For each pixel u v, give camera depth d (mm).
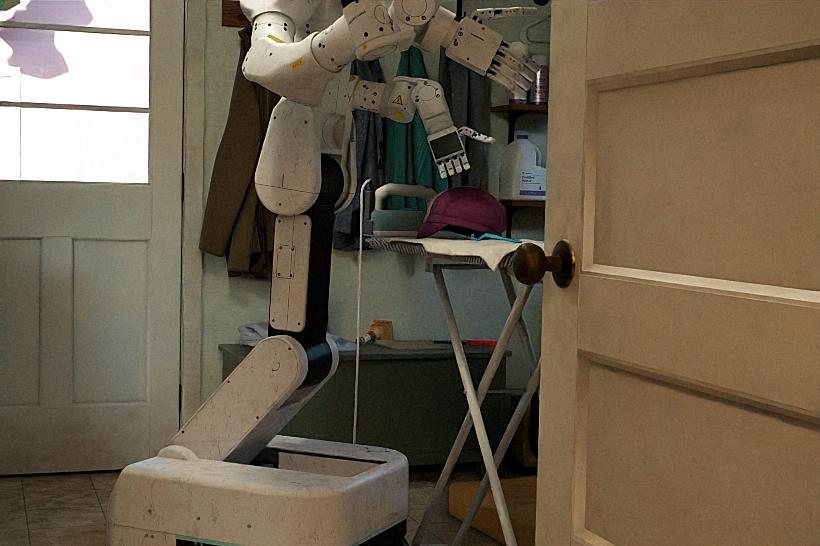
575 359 1542
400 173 4426
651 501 1391
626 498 1445
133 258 4348
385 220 3243
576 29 1541
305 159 2713
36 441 4263
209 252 4301
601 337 1478
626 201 1446
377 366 4263
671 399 1351
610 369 1482
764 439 1190
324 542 2621
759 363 1178
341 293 4588
